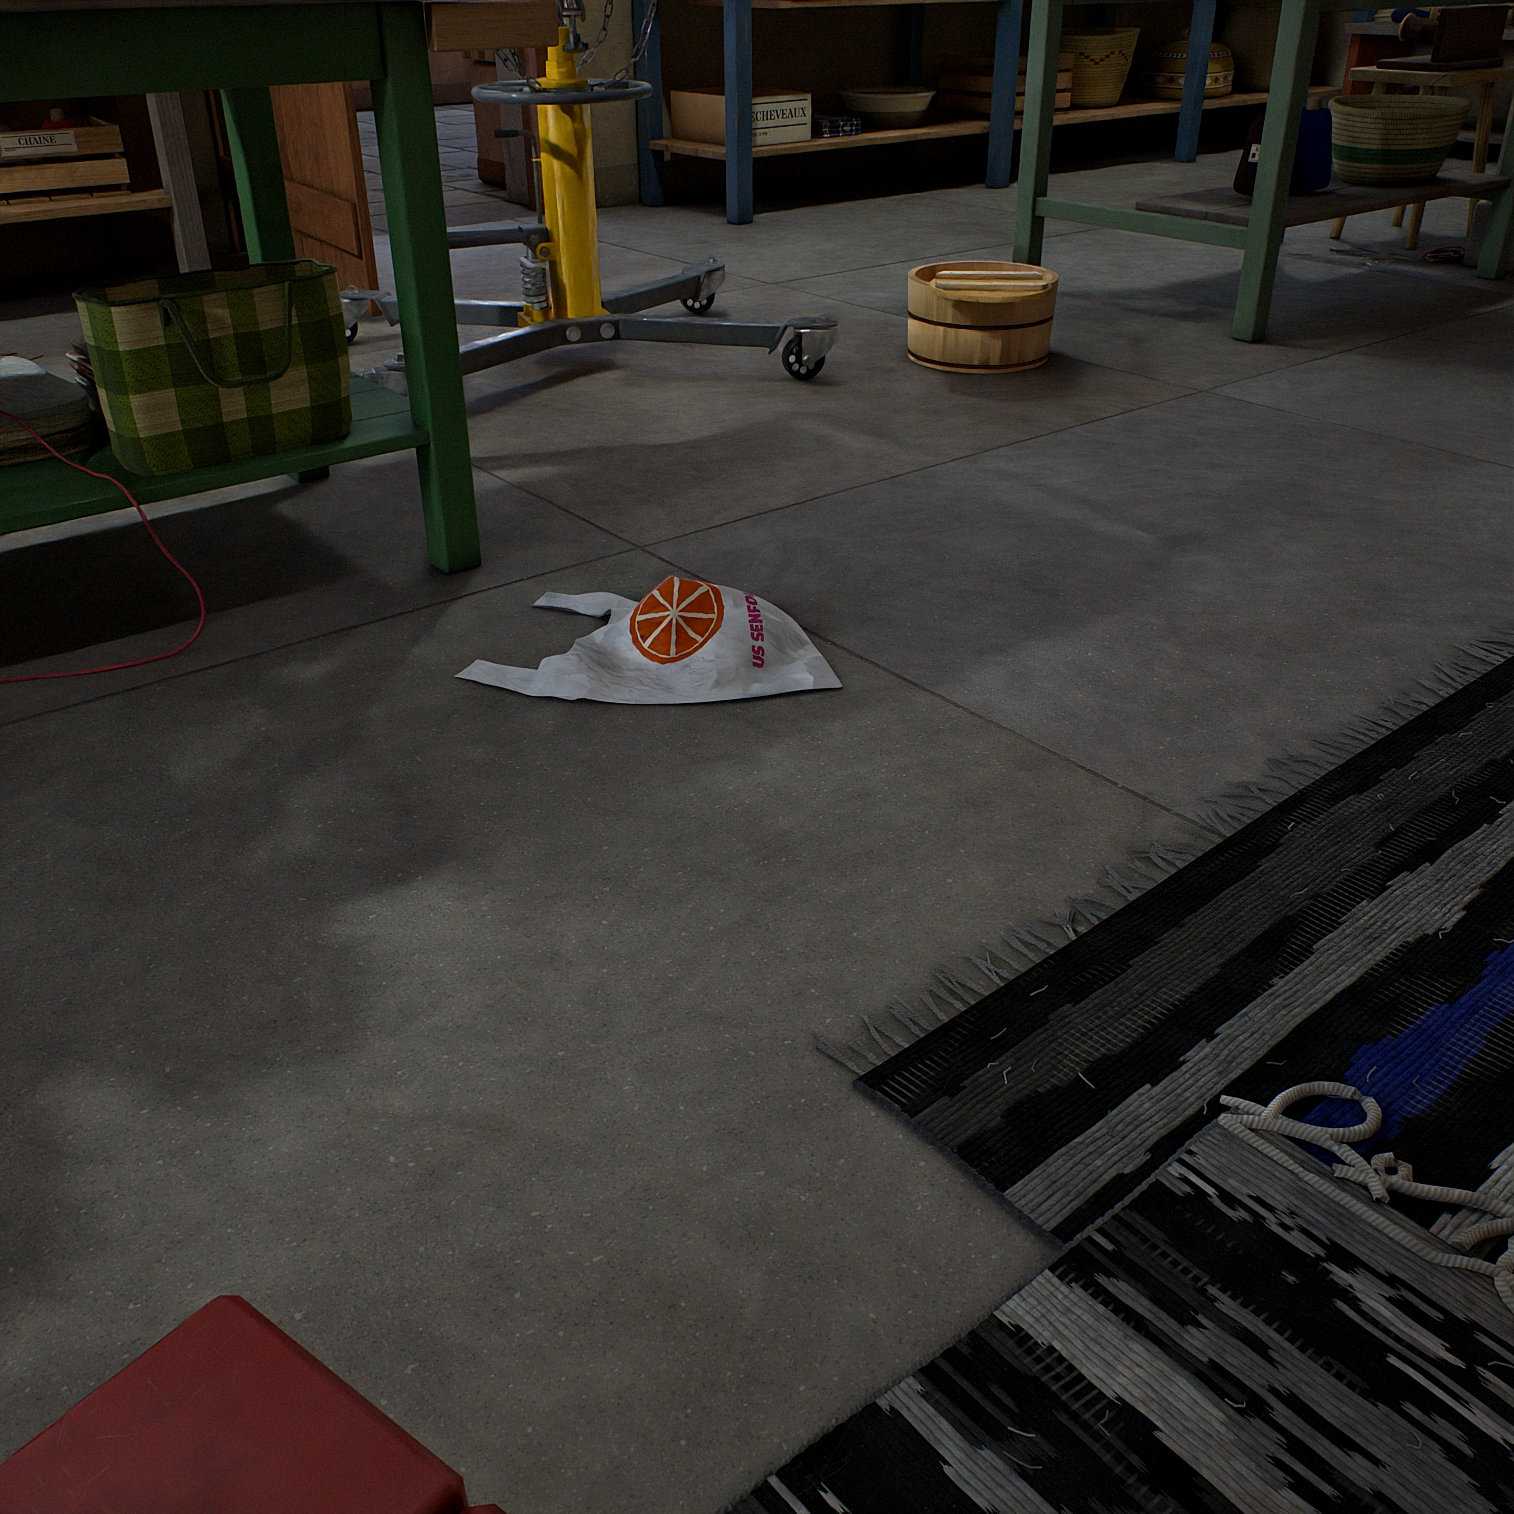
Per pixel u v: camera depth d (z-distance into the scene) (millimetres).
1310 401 2674
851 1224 960
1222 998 1153
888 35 5160
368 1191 987
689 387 2783
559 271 2851
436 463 1878
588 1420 833
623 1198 981
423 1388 852
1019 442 2468
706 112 4498
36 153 3242
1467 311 3319
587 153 2762
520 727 1574
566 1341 880
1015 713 1595
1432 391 2729
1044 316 2852
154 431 1671
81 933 1249
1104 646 1746
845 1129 1037
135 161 3804
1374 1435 809
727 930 1247
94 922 1263
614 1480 800
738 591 1724
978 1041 1109
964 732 1558
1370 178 3385
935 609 1846
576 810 1422
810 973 1194
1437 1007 1142
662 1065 1097
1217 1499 782
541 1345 878
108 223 3819
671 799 1439
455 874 1325
